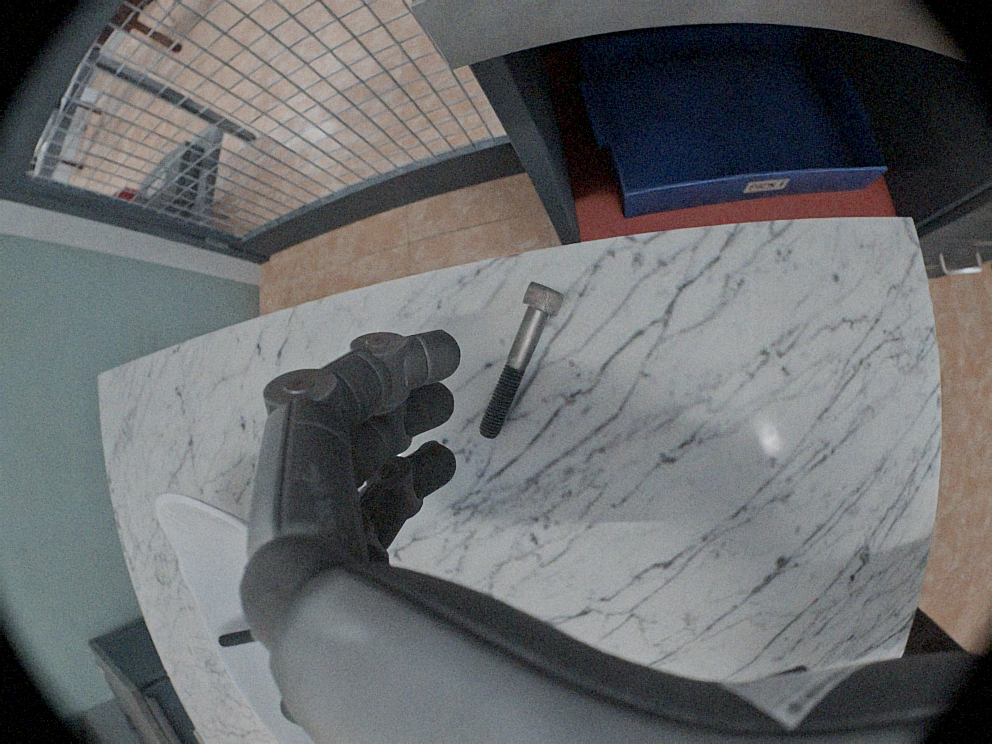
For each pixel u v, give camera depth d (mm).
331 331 210
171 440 265
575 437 172
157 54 1996
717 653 149
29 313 485
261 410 227
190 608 270
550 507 175
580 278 172
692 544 156
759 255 148
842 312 136
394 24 1157
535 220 998
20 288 455
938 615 592
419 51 1117
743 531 149
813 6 76
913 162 295
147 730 386
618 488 166
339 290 1173
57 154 535
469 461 186
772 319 147
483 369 184
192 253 998
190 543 186
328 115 1221
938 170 251
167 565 279
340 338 208
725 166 448
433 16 100
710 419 155
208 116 1083
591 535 169
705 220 463
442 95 1084
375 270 1135
